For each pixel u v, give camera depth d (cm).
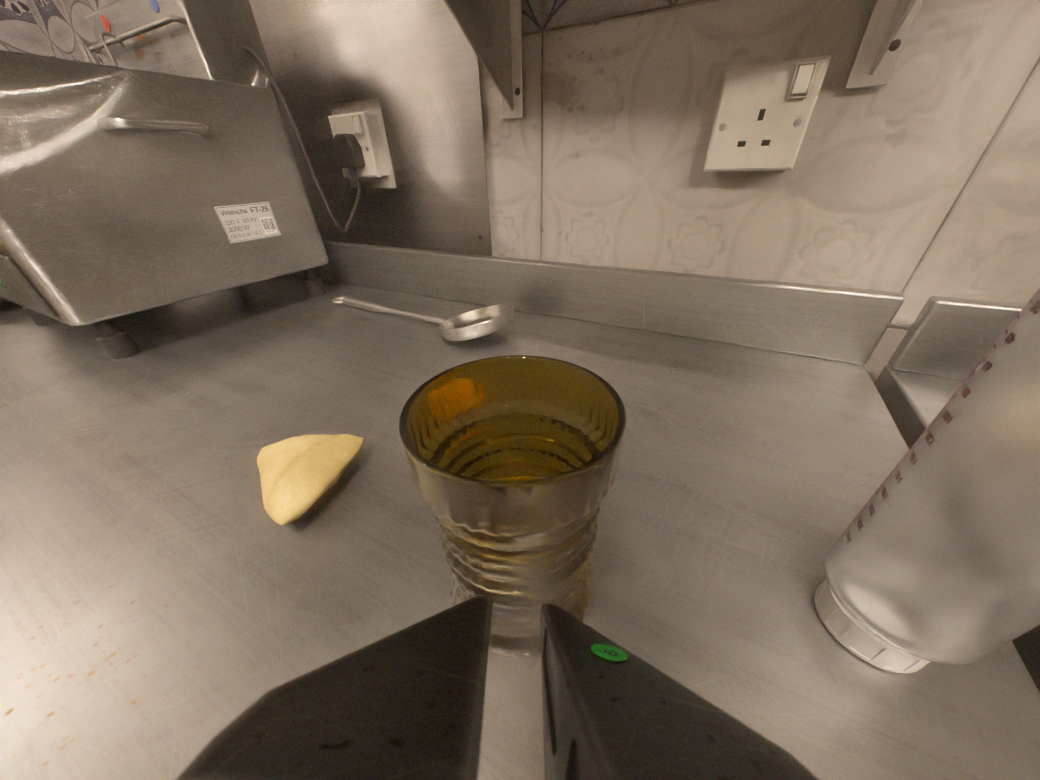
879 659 15.5
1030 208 32.7
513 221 56.3
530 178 51.8
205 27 45.2
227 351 45.6
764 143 37.9
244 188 49.7
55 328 54.2
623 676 5.8
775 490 24.4
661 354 41.9
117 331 44.0
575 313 51.1
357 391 36.6
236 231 50.1
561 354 42.5
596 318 50.0
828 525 22.0
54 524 23.5
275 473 22.9
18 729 14.8
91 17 51.1
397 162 59.6
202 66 46.2
